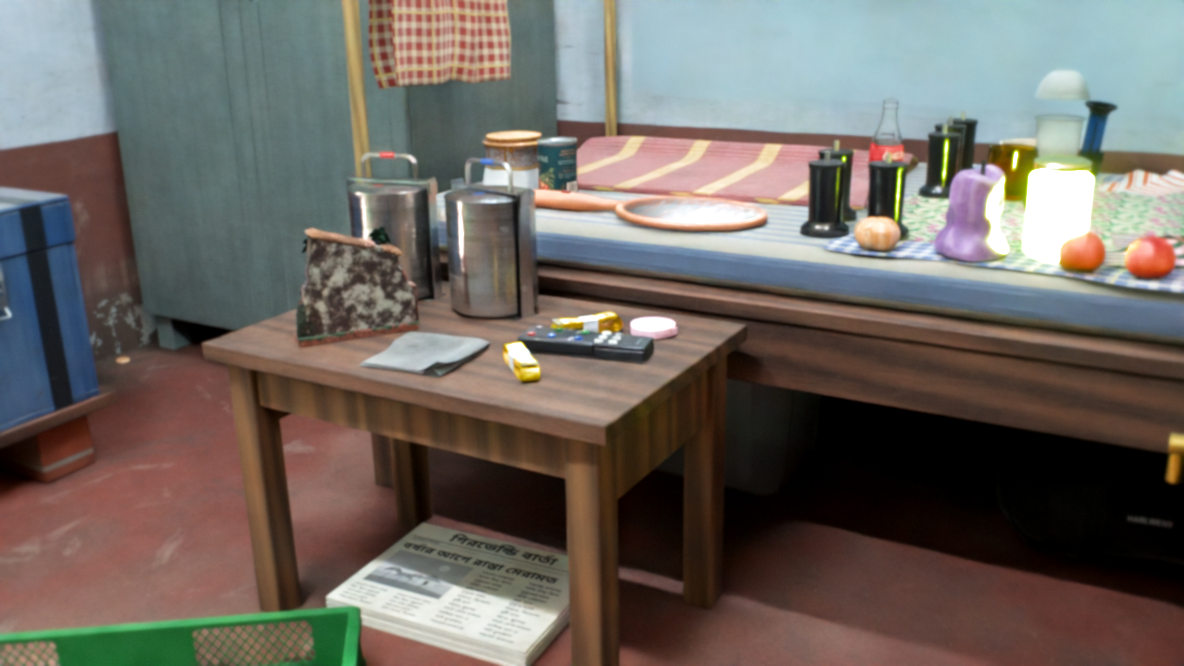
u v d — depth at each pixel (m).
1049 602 1.562
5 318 1.841
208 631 1.534
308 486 1.980
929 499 1.882
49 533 1.819
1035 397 1.347
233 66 2.318
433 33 1.862
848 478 1.969
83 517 1.874
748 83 2.370
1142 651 1.441
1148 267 1.280
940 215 1.665
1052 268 1.358
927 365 1.406
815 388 1.495
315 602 1.605
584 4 2.514
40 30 2.413
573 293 1.652
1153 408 1.279
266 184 2.374
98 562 1.725
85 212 2.583
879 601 1.578
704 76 2.417
